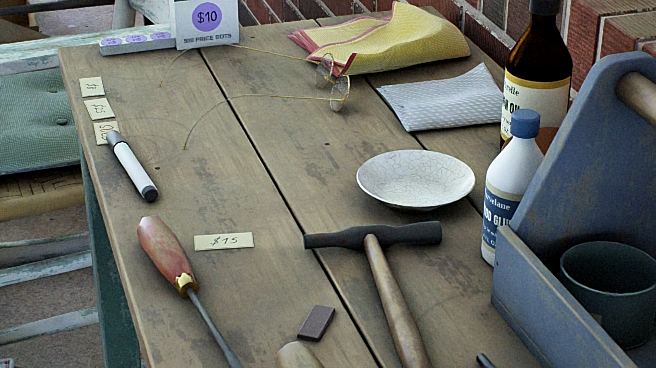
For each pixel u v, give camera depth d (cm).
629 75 84.2
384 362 85.5
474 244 99.9
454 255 98.4
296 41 140.0
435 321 90.0
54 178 184.8
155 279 95.2
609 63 83.9
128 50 137.2
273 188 108.6
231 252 98.8
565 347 81.0
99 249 146.6
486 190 94.7
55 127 190.8
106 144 116.5
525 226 88.1
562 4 122.7
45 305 224.8
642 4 118.4
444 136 118.1
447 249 99.2
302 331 88.2
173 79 130.6
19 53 165.2
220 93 127.3
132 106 124.3
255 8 258.5
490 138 117.7
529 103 109.2
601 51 116.2
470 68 133.3
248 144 116.5
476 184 109.3
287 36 141.9
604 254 89.3
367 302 92.3
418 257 98.1
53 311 223.1
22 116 192.4
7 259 235.2
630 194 90.0
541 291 83.3
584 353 78.5
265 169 112.0
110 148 115.7
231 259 97.8
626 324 84.0
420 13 138.4
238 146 116.1
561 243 90.1
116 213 104.5
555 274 91.3
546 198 87.5
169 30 173.0
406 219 103.6
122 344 154.2
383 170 109.4
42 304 225.1
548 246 89.8
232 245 99.6
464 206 105.6
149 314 90.8
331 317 90.3
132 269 96.5
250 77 131.1
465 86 126.9
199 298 92.8
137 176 107.8
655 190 90.7
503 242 88.2
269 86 128.9
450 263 97.3
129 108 123.9
